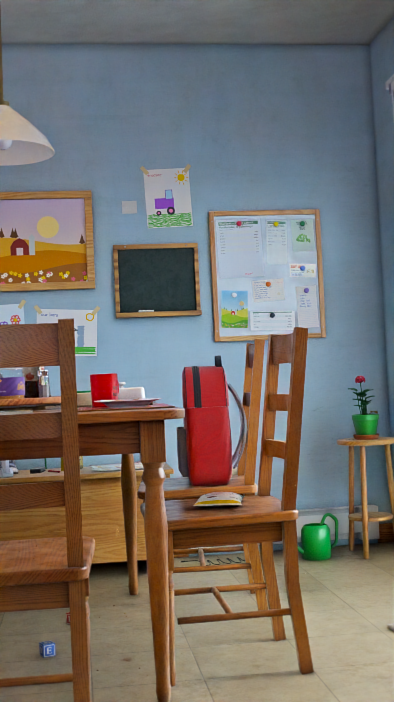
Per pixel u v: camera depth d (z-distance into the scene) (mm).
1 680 1985
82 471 3943
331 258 4397
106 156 4274
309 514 4331
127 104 4296
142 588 3629
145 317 4269
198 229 4318
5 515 3791
